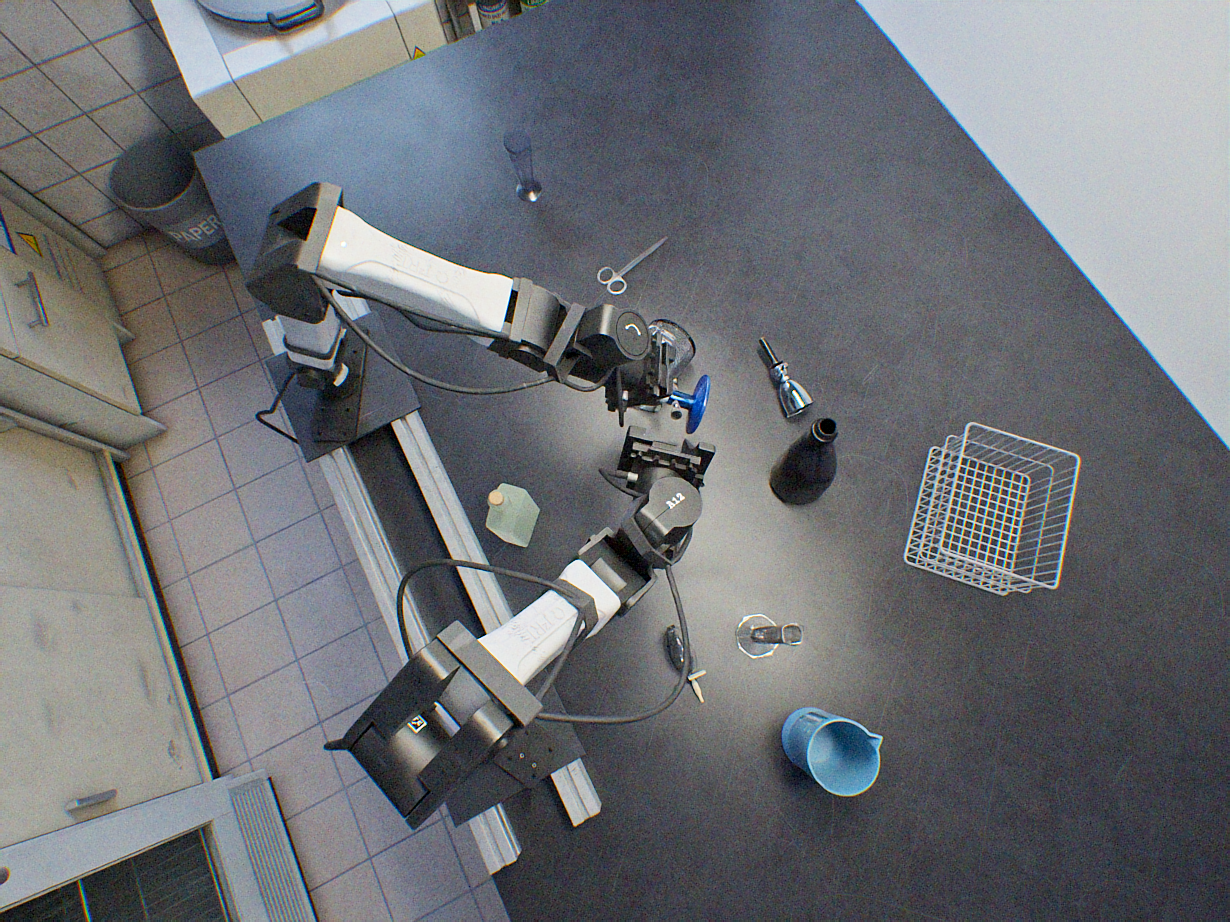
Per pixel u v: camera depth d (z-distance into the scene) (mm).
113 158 1880
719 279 1085
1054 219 1072
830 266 1086
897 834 857
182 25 1316
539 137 1171
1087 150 968
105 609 1549
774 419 1016
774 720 899
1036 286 1067
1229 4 739
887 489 982
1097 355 1032
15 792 1143
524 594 953
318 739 1698
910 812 864
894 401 1019
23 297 1571
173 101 1822
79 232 2012
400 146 1173
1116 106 901
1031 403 1013
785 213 1116
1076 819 857
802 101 1178
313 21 1310
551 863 858
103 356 1773
